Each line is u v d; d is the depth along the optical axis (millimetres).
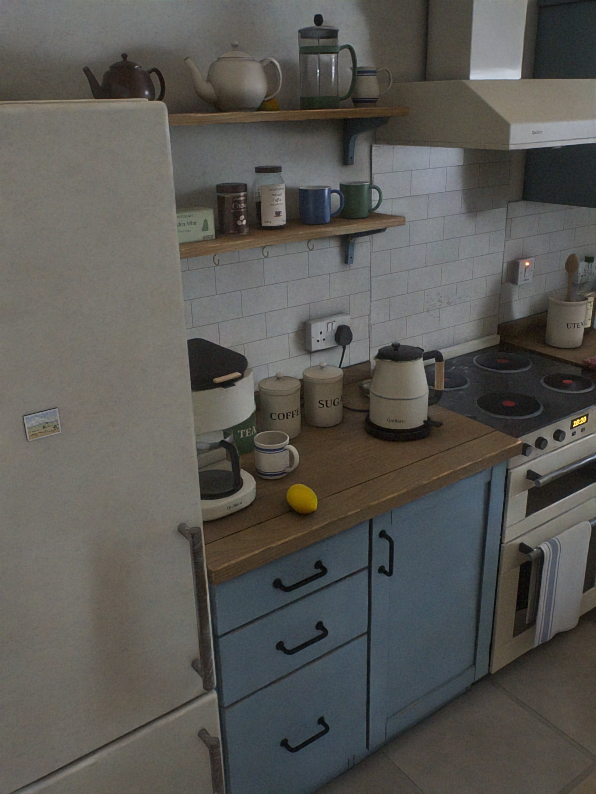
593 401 2179
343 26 1965
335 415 2025
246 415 1570
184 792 1499
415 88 1954
